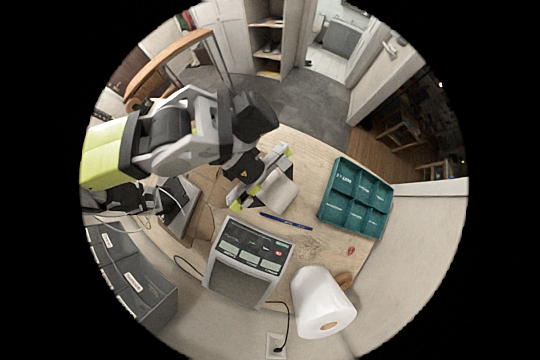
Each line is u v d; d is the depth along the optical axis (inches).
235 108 4.09
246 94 3.89
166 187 12.08
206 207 13.66
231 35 26.09
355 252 13.29
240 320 9.04
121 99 22.35
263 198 10.48
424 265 4.49
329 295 7.27
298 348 5.49
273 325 9.53
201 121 3.56
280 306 12.62
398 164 50.38
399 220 12.19
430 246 4.93
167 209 11.41
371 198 13.47
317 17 30.22
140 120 2.52
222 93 4.01
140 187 7.09
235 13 13.60
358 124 51.83
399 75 13.53
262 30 28.15
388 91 21.80
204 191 13.81
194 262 13.15
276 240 12.26
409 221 10.12
